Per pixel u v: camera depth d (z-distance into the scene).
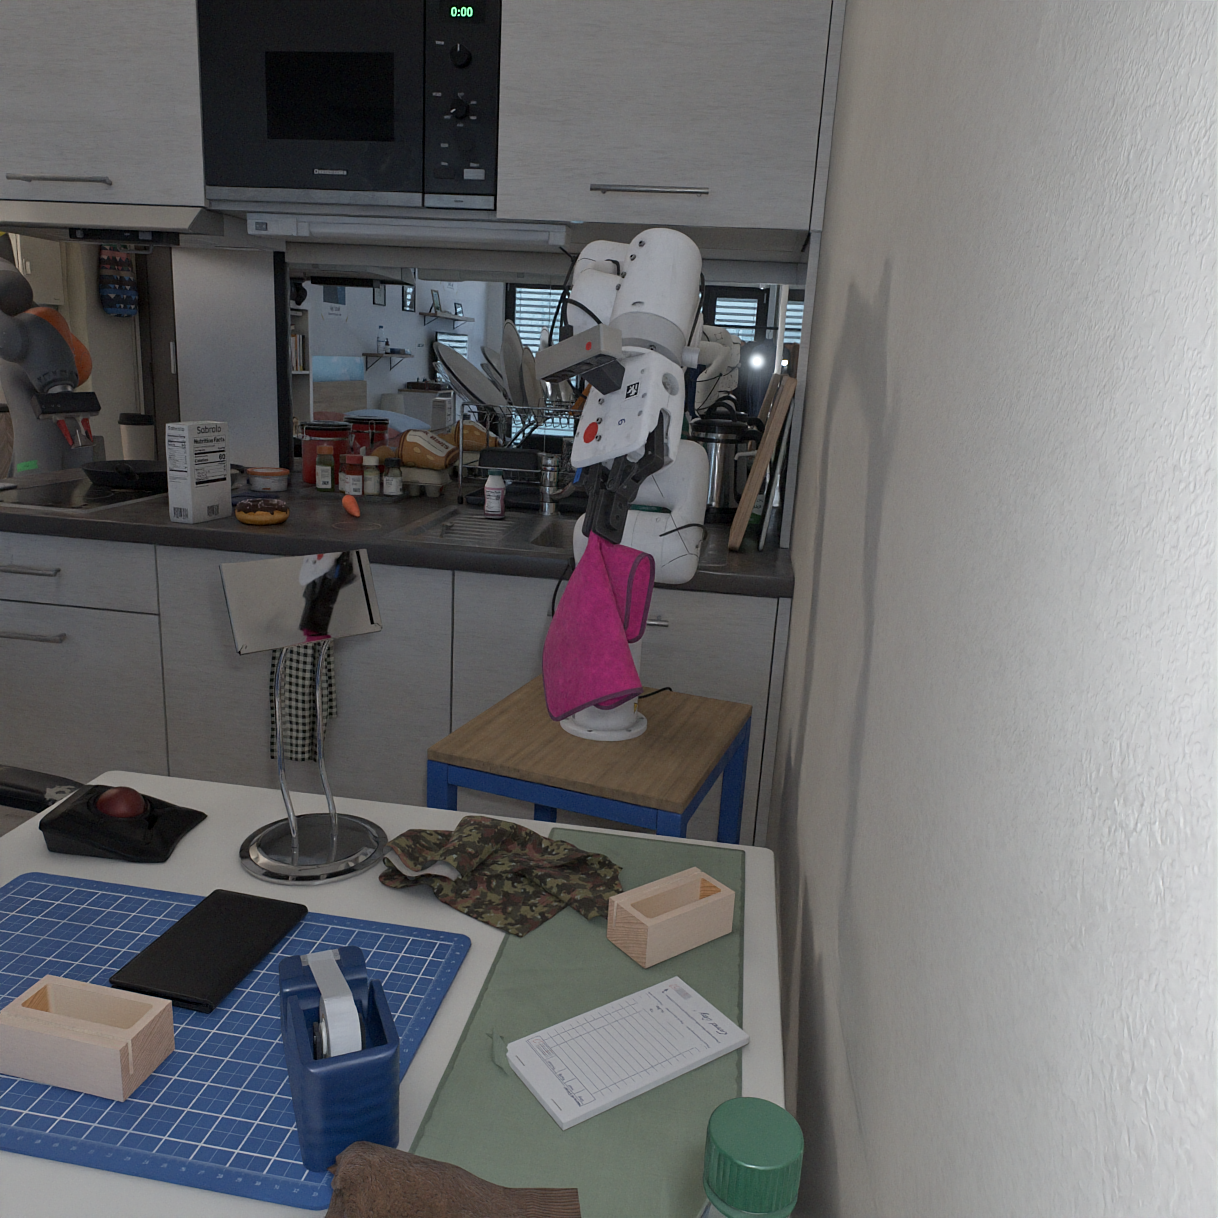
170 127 1.942
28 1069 0.679
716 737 1.390
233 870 0.975
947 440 0.519
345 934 0.873
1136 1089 0.233
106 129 1.962
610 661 0.839
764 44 1.750
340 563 1.002
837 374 1.227
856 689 0.789
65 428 2.264
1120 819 0.256
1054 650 0.319
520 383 2.308
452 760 1.285
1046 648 0.328
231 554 1.881
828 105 1.760
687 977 0.844
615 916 0.879
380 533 1.905
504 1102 0.691
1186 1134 0.208
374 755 1.938
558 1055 0.729
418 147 1.876
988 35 0.508
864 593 0.792
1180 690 0.229
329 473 2.356
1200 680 0.219
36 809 1.193
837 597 0.993
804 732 1.240
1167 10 0.273
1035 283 0.380
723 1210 0.320
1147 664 0.248
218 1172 0.616
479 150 1.865
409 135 1.873
